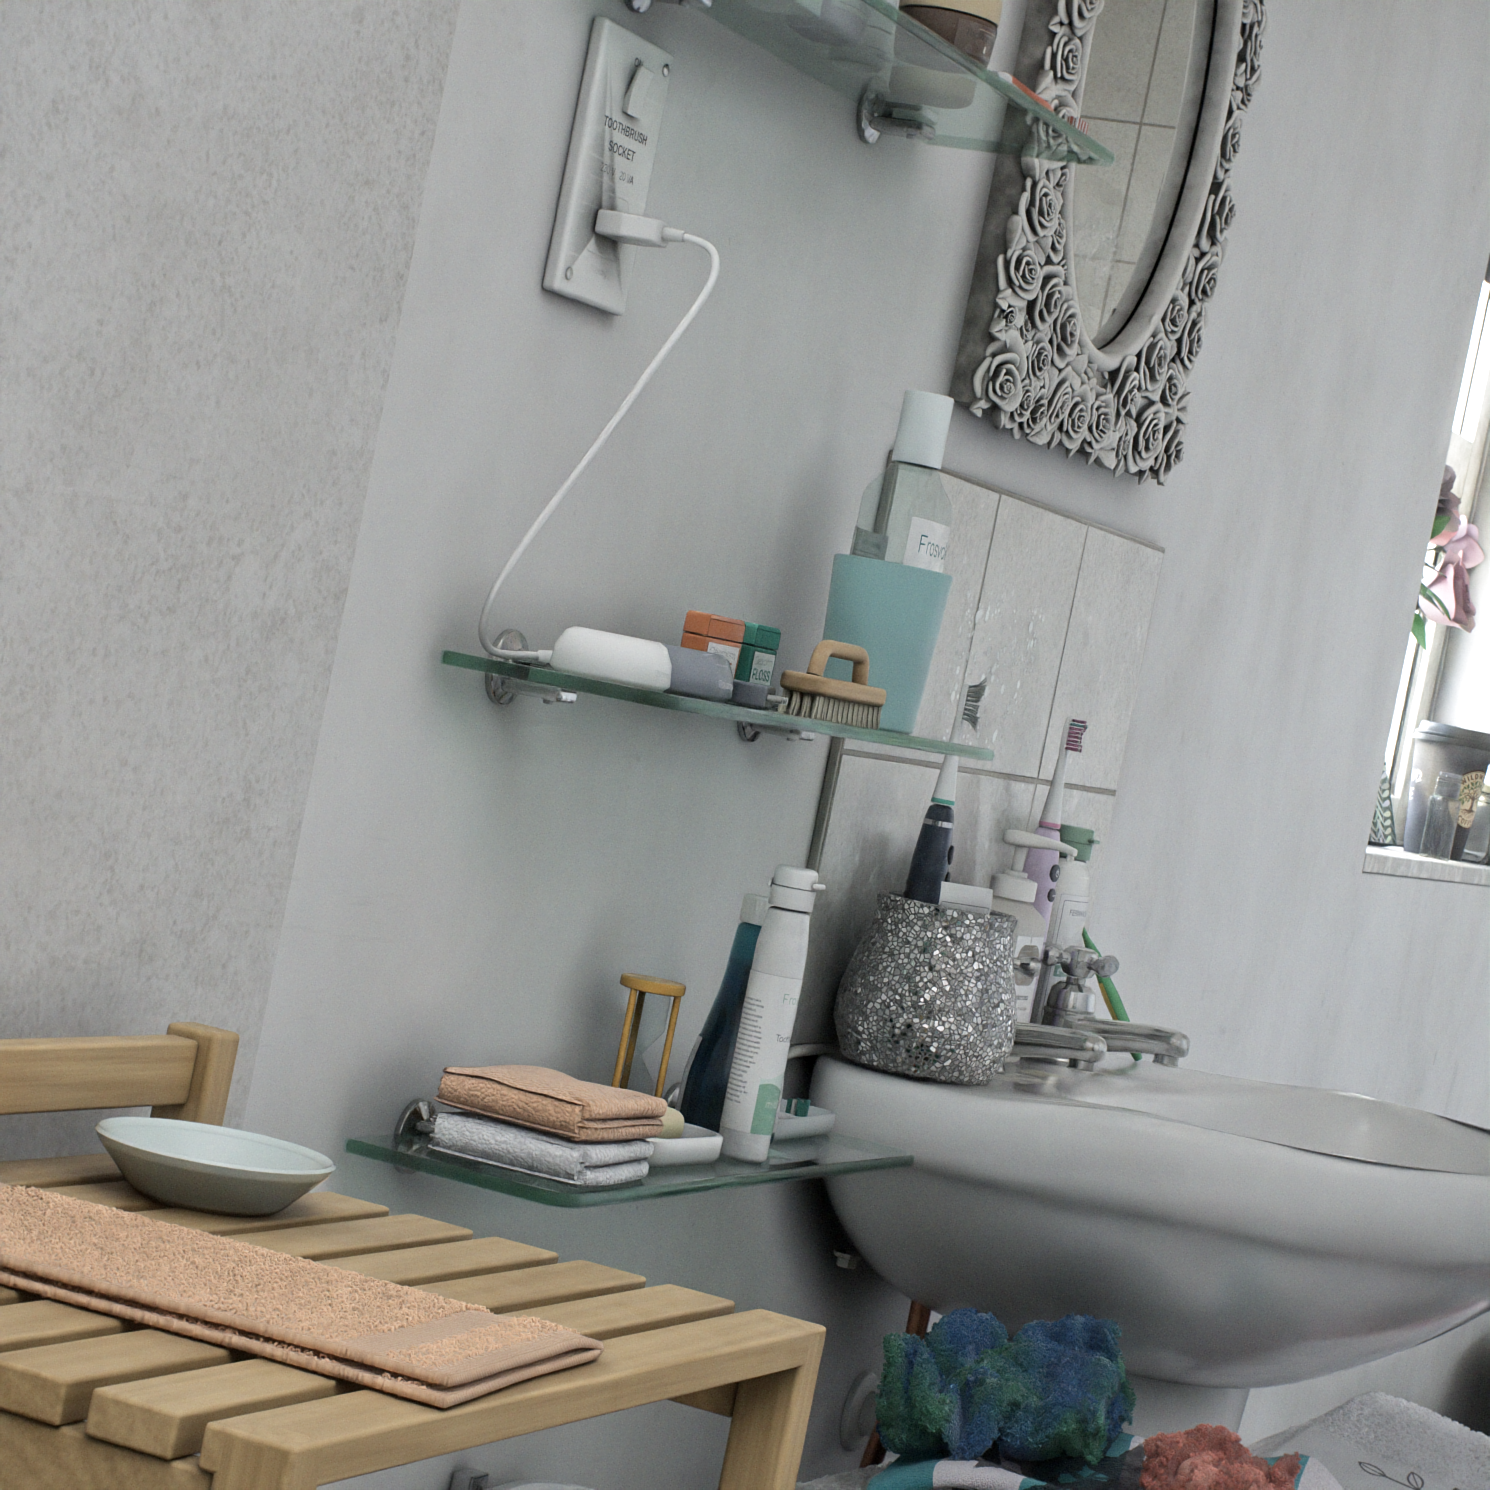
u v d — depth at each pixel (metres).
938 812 2.494
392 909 1.952
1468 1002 4.349
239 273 1.707
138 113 1.613
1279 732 3.416
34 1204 1.457
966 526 2.576
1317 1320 2.444
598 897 2.175
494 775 2.028
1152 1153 2.367
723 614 2.259
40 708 1.630
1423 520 3.739
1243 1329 2.449
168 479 1.686
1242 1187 2.363
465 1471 2.149
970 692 2.498
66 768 1.657
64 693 1.644
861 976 2.456
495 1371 1.321
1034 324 2.569
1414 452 3.657
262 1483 1.189
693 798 2.270
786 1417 1.579
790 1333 1.562
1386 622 3.686
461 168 1.871
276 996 1.861
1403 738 4.664
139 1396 1.215
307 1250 1.535
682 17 2.060
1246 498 3.185
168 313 1.661
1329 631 3.504
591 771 2.135
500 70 1.888
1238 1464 2.279
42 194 1.562
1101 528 2.836
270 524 1.771
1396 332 3.513
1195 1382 2.544
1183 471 3.015
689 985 2.318
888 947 2.449
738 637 2.135
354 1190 1.974
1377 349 3.465
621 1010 2.234
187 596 1.718
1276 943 3.544
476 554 1.961
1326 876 3.664
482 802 2.021
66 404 1.605
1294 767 3.484
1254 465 3.187
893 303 2.406
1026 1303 2.494
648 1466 2.405
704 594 2.229
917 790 2.587
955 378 2.522
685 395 2.153
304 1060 1.899
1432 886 4.077
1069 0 2.509
